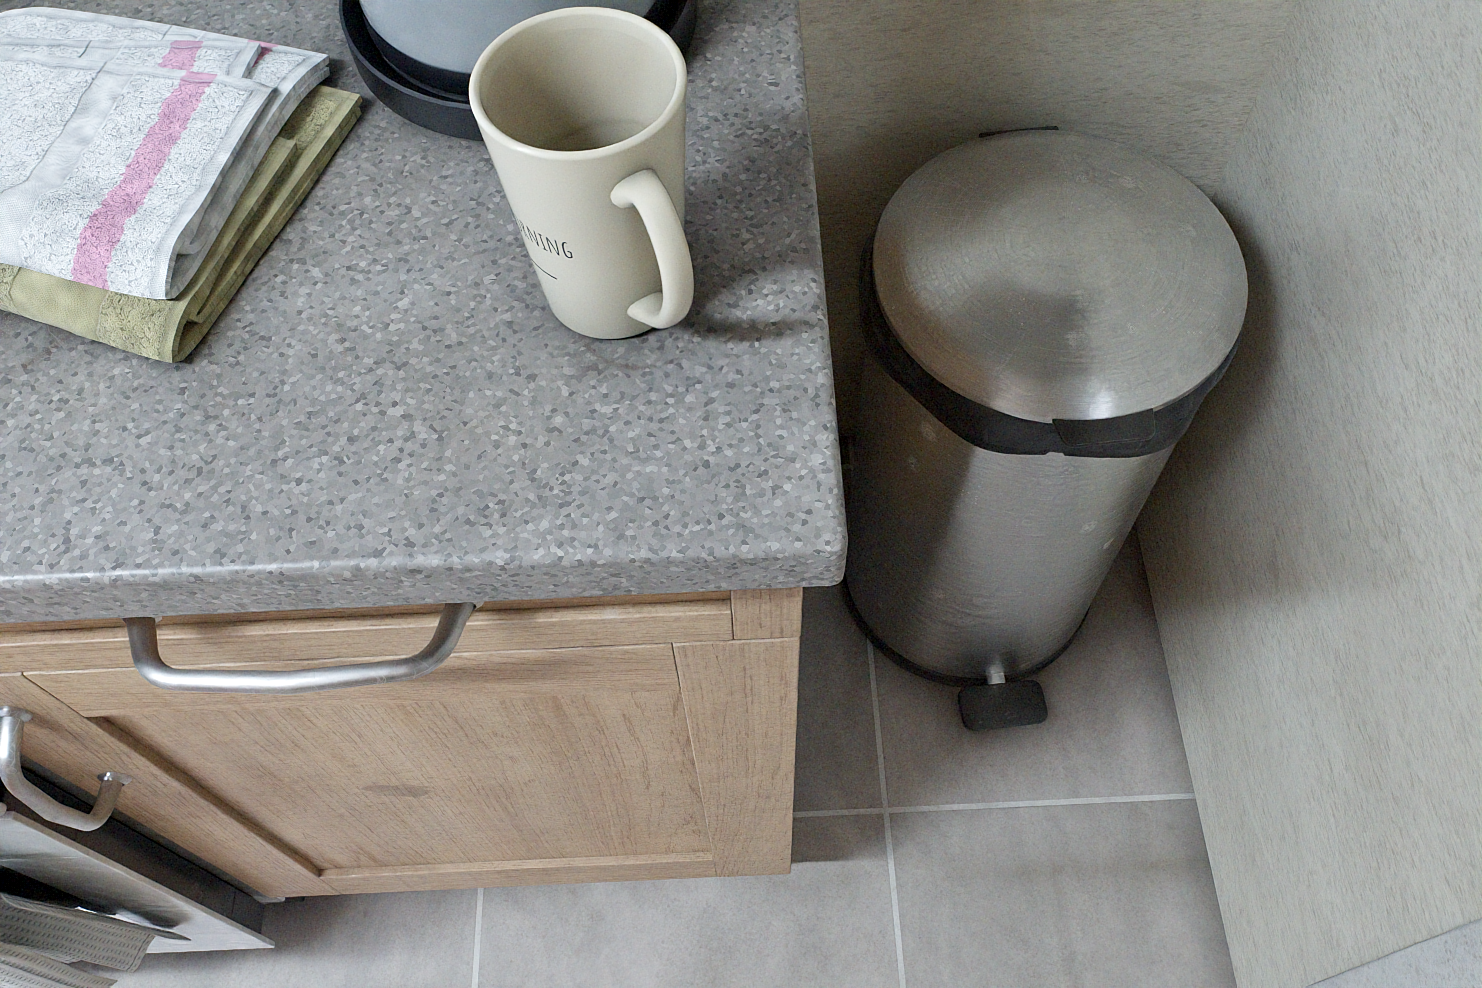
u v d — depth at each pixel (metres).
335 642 0.651
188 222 0.535
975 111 1.116
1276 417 1.103
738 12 0.645
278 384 0.534
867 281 1.012
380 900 1.314
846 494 1.546
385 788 0.907
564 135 0.513
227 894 1.126
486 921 1.301
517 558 0.492
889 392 1.046
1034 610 1.241
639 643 0.669
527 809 0.970
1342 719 1.004
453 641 0.594
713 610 0.639
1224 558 1.238
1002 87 1.092
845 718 1.403
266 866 1.063
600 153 0.433
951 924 1.290
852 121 1.120
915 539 1.177
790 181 0.586
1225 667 1.249
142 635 0.596
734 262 0.562
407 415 0.525
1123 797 1.352
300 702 0.725
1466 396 0.812
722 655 0.688
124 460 0.517
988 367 0.931
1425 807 0.884
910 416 1.030
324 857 1.076
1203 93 1.108
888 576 1.285
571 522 0.498
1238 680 1.216
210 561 0.492
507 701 0.760
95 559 0.494
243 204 0.563
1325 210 0.994
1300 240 1.040
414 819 0.982
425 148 0.601
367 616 0.641
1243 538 1.189
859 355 1.436
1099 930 1.284
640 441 0.516
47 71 0.587
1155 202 0.993
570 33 0.476
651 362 0.536
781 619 0.648
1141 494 1.104
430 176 0.592
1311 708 1.059
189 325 0.545
